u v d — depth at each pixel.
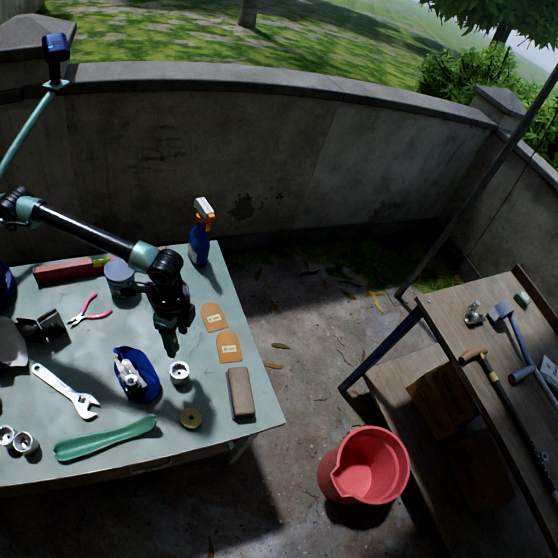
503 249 2.190
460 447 1.321
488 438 1.273
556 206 1.779
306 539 1.238
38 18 0.888
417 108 1.694
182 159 1.494
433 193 2.431
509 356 1.079
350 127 1.688
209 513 1.230
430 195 2.438
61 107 1.080
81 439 0.658
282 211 2.018
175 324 0.612
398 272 2.423
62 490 1.120
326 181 1.951
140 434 0.699
